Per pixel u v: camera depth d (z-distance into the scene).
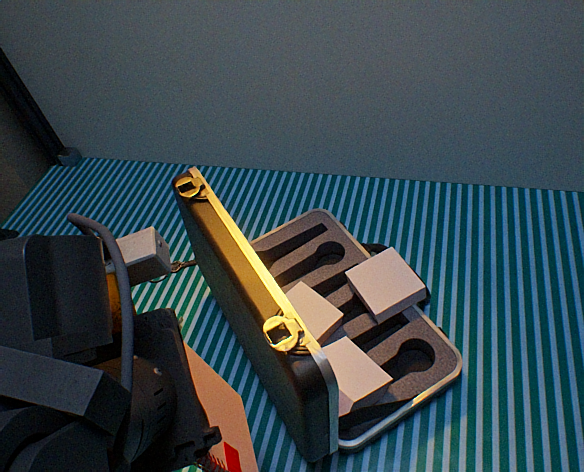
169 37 0.881
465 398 0.682
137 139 1.121
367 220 0.933
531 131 0.827
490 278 0.804
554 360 0.697
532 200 0.901
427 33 0.747
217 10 0.814
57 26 0.932
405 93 0.837
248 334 0.591
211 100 0.969
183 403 0.295
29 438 0.151
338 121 0.923
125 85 1.002
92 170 1.187
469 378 0.699
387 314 0.715
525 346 0.717
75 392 0.167
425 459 0.638
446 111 0.843
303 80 0.874
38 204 1.132
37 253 0.197
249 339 0.602
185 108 1.005
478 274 0.813
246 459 0.454
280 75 0.879
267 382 0.613
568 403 0.655
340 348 0.662
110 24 0.895
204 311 0.853
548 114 0.795
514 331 0.736
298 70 0.861
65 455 0.153
